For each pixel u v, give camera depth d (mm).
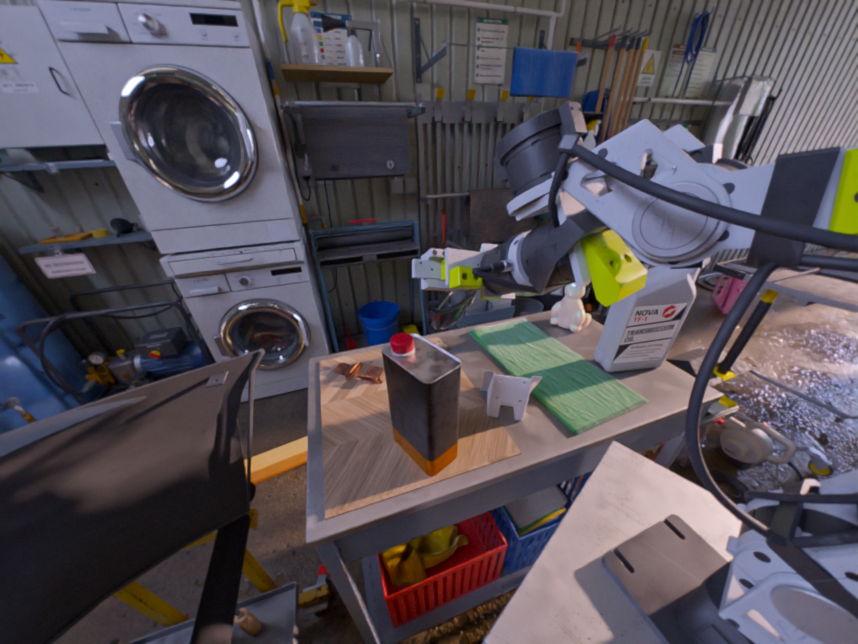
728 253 3499
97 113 1038
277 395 1879
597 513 382
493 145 2030
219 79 1096
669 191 142
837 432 1496
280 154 1371
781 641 211
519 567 860
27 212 1464
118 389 1729
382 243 1819
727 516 372
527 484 530
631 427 524
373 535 449
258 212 1349
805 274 1429
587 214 222
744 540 217
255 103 1162
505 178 270
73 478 397
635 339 609
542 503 946
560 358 697
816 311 2611
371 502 420
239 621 646
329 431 533
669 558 328
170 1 965
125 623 945
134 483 449
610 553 334
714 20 2074
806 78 2581
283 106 1360
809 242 113
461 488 438
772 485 1272
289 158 1665
